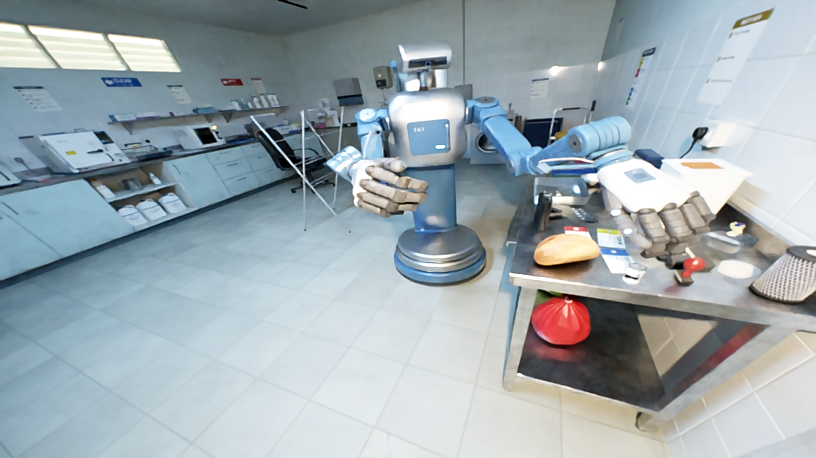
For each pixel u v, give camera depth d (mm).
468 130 4564
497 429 953
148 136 3313
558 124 3665
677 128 1154
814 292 495
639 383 885
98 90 2891
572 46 3436
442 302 1561
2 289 2209
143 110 3239
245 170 3845
